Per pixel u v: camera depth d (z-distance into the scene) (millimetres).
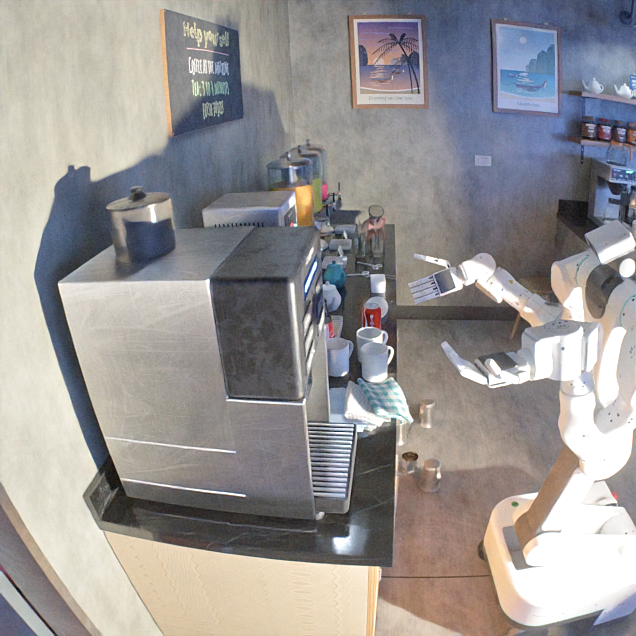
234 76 1931
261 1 2289
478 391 2952
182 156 1519
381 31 2940
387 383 1481
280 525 1010
